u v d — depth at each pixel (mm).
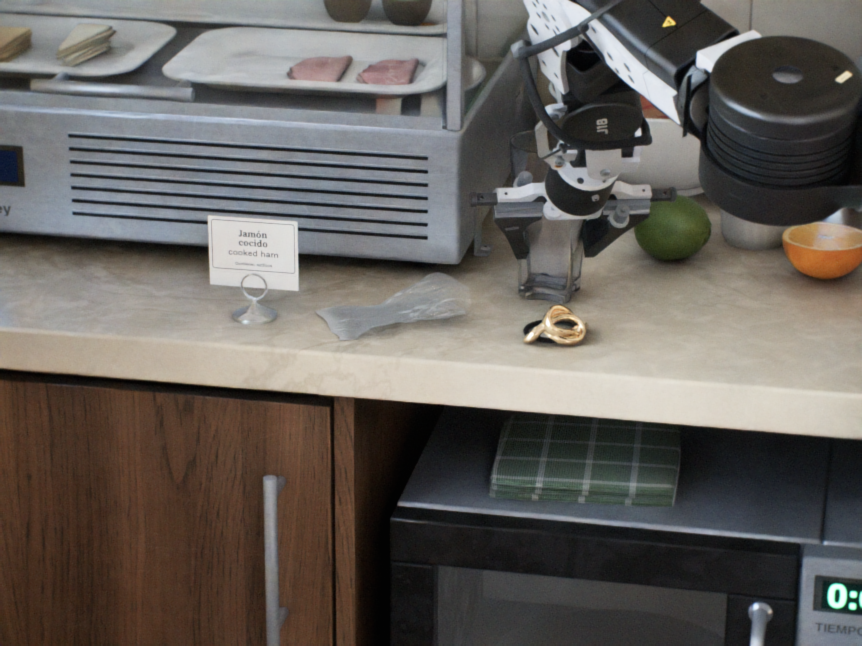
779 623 2069
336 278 2181
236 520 2119
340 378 2016
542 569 2097
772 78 1562
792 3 2538
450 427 2290
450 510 2128
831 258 2145
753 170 1562
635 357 2003
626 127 1849
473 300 2128
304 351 2016
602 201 1991
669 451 2198
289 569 2126
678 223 2192
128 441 2113
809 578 2048
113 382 2111
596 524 2098
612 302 2125
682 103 1617
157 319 2083
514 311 2103
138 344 2044
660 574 2075
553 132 1818
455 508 2127
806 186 1565
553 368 1979
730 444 2255
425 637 2144
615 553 2077
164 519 2134
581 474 2148
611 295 2141
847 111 1540
